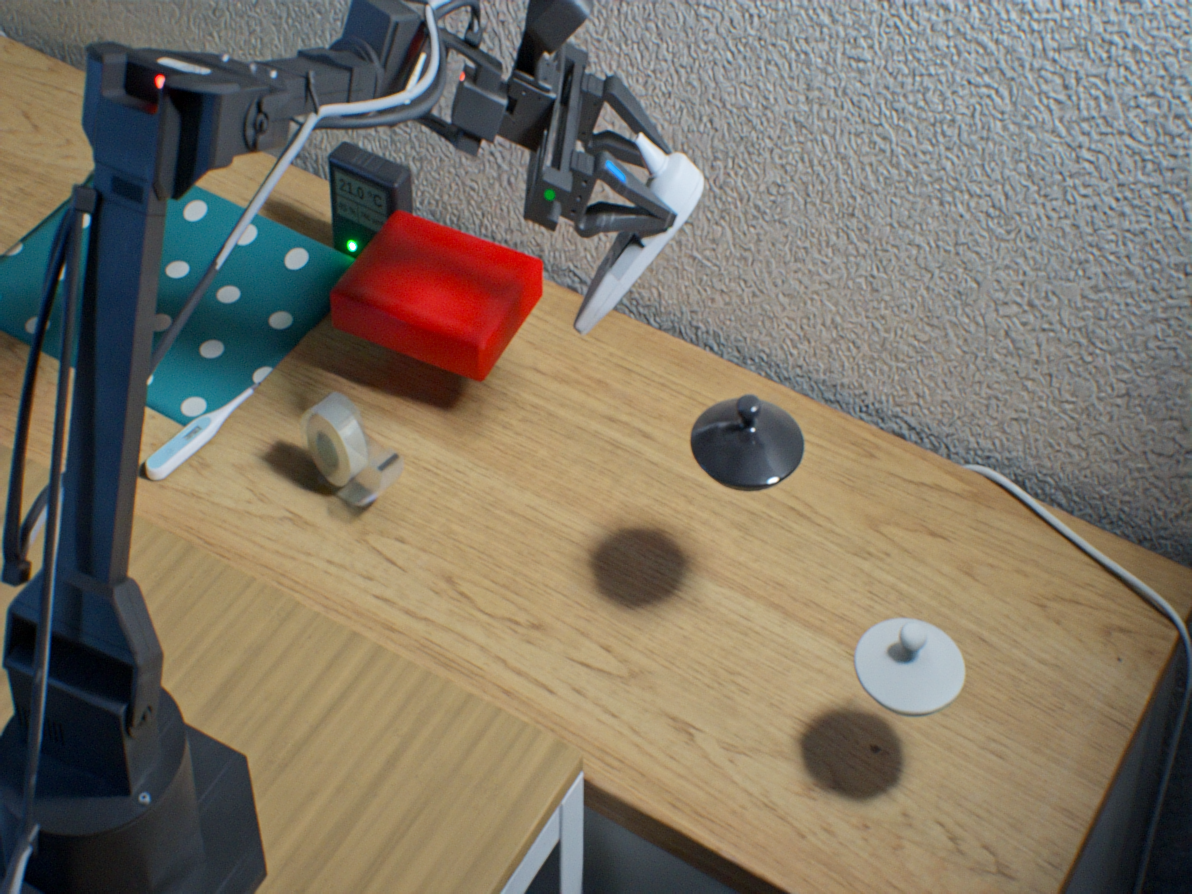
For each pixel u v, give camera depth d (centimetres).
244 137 127.4
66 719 132.0
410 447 174.9
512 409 178.2
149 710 131.4
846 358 177.8
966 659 159.1
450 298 176.8
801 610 162.4
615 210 157.4
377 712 149.3
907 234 168.7
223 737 147.7
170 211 196.2
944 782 150.9
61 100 209.6
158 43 207.8
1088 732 154.2
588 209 157.7
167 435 175.7
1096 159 156.3
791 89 168.6
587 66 179.1
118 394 126.7
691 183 159.0
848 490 171.7
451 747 147.2
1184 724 175.4
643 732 153.9
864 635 149.2
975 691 156.9
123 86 125.8
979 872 145.5
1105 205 157.6
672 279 184.5
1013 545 167.5
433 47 146.3
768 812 148.9
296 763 146.1
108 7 209.5
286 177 200.9
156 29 207.0
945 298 169.4
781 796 149.9
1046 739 153.7
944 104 161.4
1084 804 149.6
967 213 164.6
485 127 154.7
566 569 165.3
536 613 162.0
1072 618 162.1
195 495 170.8
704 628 161.1
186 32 204.8
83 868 131.8
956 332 170.3
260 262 191.2
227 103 124.0
